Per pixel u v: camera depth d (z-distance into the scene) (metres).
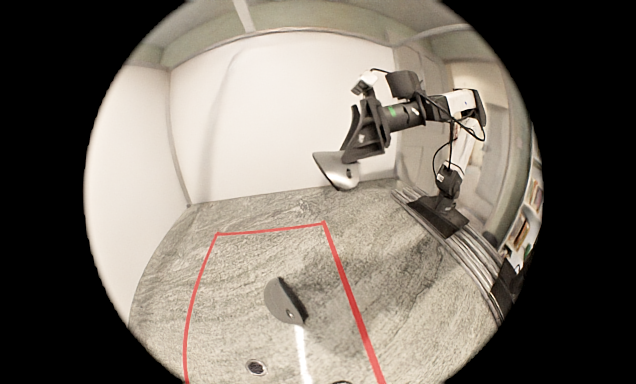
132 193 0.198
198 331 0.116
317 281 0.261
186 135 0.436
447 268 0.211
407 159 1.177
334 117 0.539
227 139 0.497
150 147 0.285
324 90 0.480
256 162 0.567
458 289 0.149
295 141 0.559
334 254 0.323
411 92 0.180
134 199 0.207
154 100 0.232
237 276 0.264
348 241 0.358
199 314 0.153
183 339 0.077
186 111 0.387
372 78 0.170
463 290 0.138
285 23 0.568
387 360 0.087
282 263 0.306
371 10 0.463
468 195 1.647
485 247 0.177
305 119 0.525
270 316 0.189
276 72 0.414
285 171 0.609
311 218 0.458
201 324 0.134
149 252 0.236
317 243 0.360
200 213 0.503
